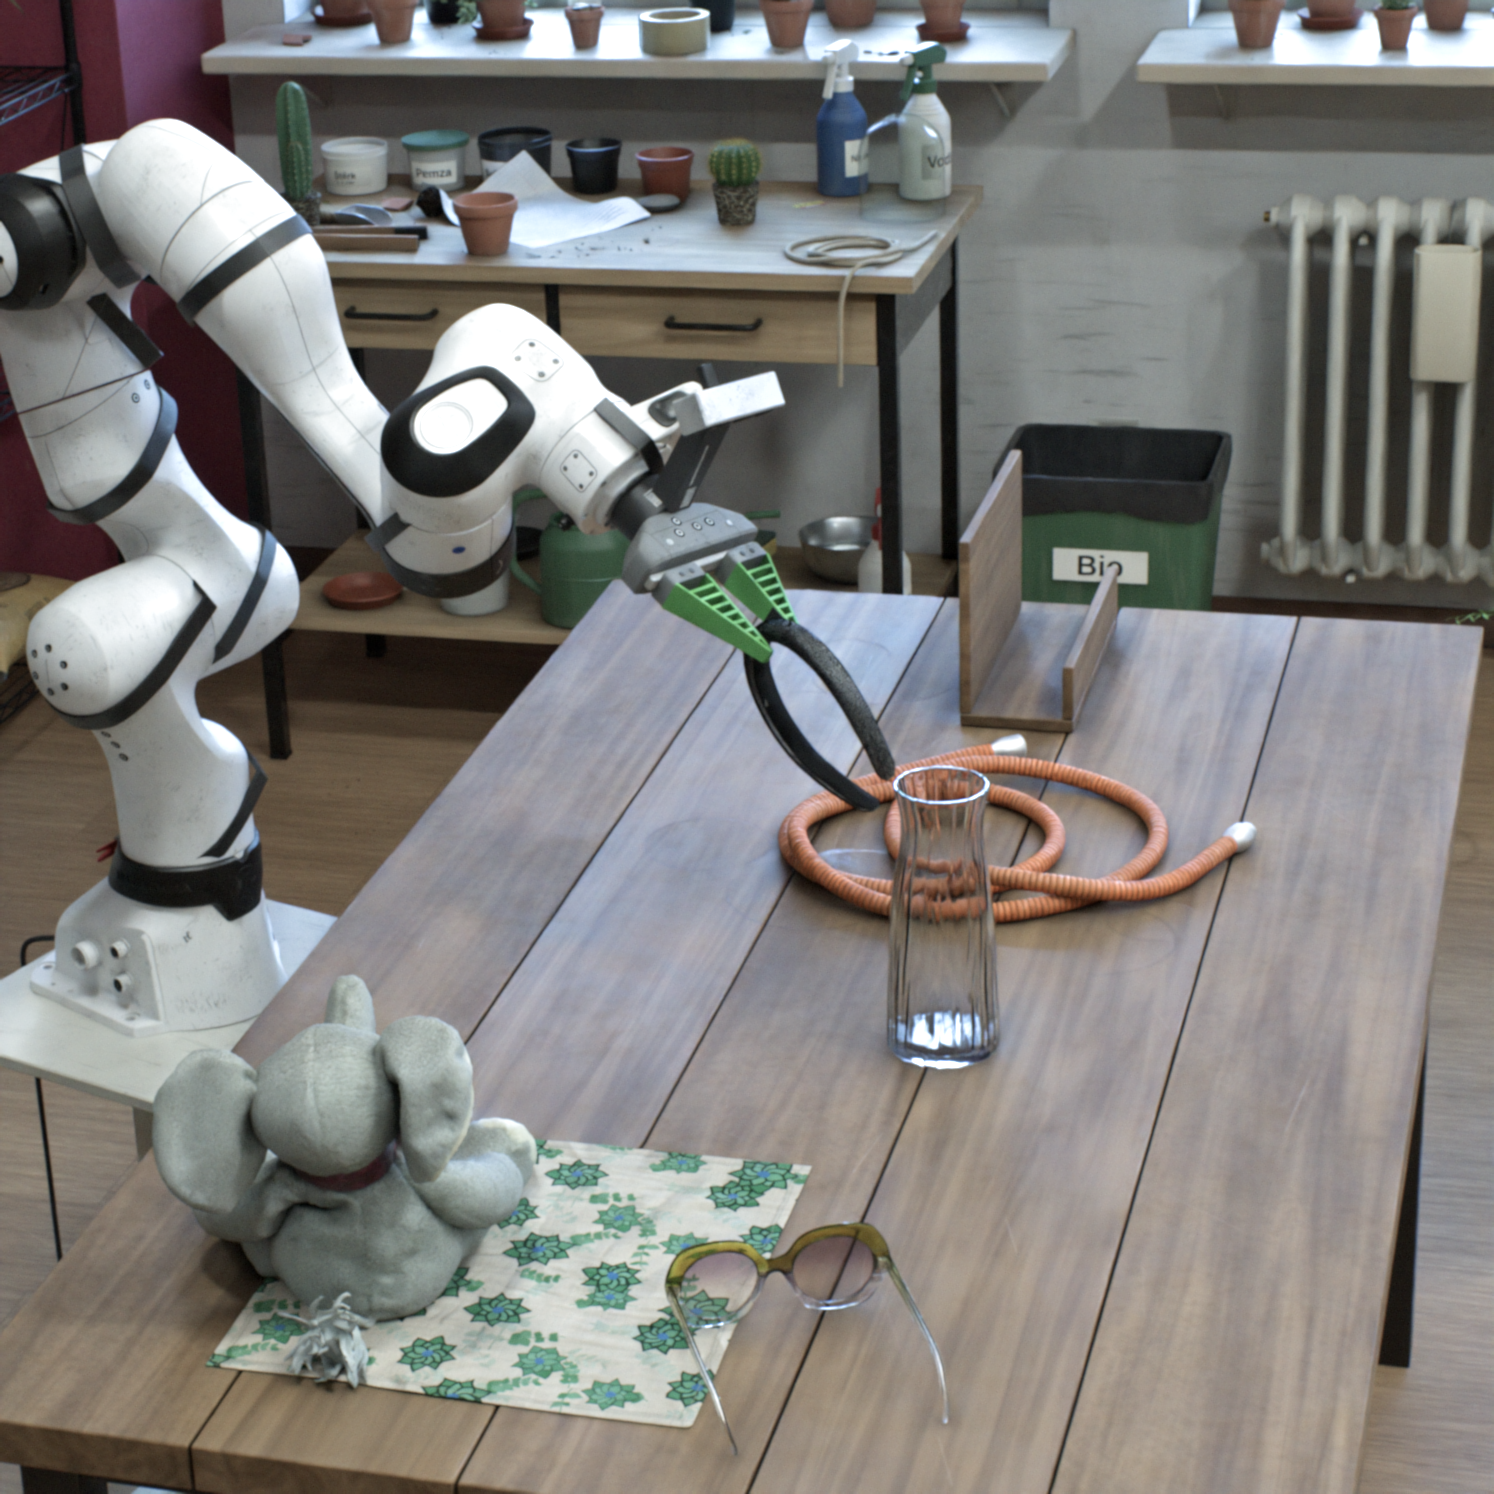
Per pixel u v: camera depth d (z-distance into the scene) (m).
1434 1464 3.238
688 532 2.409
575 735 3.032
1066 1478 1.961
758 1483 1.973
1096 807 2.829
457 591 2.510
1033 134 5.059
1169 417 5.162
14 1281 3.681
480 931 2.671
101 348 2.670
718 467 5.409
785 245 4.583
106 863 4.685
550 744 3.016
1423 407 4.857
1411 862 2.698
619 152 4.895
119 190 2.526
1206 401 5.136
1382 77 4.635
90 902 2.848
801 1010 2.519
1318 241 4.995
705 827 2.833
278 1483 2.029
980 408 5.244
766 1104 2.389
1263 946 2.576
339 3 5.271
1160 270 5.081
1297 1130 2.317
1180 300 5.089
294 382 2.539
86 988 2.867
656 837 2.820
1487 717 4.903
